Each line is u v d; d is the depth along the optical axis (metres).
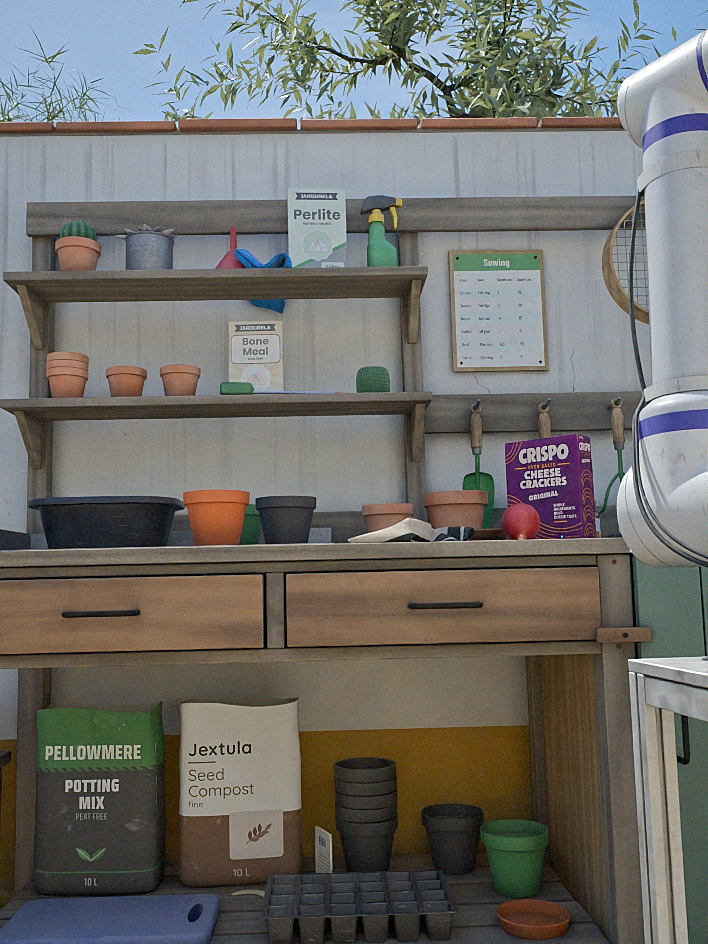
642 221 2.099
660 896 1.103
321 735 2.012
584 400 2.079
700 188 1.209
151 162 2.161
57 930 1.475
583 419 2.073
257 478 2.077
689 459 1.148
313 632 1.439
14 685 2.008
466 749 2.016
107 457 2.074
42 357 2.045
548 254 2.158
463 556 1.468
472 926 1.532
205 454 2.080
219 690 2.018
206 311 2.121
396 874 1.662
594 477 2.096
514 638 1.445
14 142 2.159
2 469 2.065
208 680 2.020
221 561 1.457
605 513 2.055
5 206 2.139
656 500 1.177
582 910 1.584
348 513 2.040
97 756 1.745
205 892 1.730
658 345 1.222
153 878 1.725
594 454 2.103
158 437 2.082
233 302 2.125
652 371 1.239
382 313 2.131
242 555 1.458
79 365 1.936
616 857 1.426
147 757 1.746
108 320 2.112
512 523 1.593
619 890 1.420
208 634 1.434
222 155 2.168
